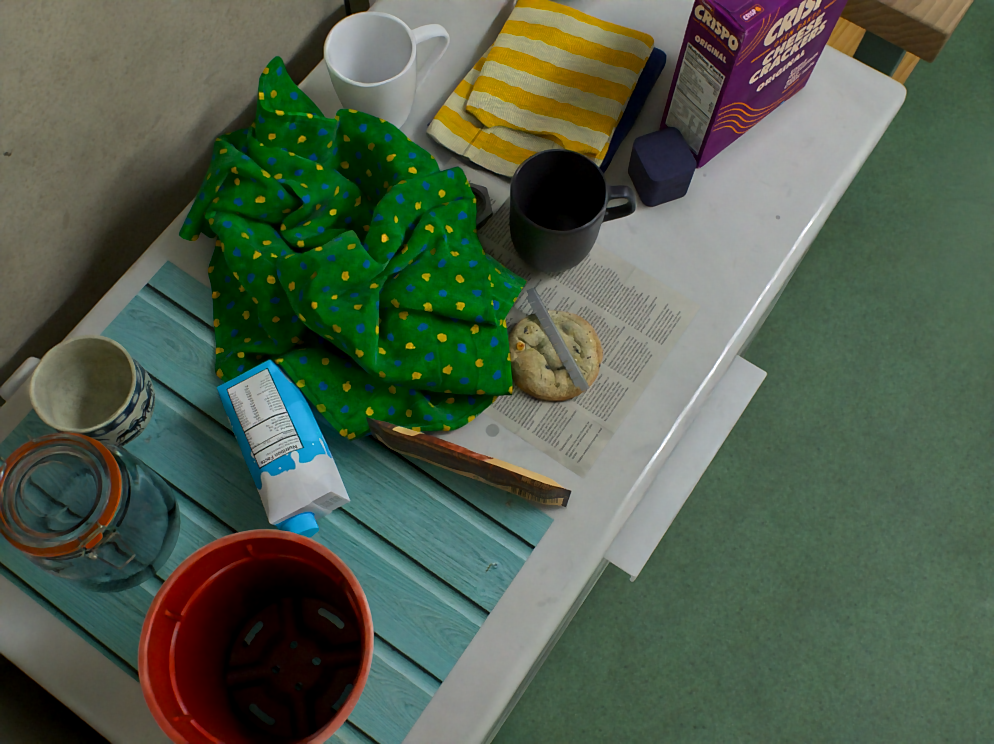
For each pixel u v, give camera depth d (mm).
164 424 938
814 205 1025
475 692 856
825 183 1035
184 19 1042
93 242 1119
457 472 901
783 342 1895
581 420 942
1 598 881
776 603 1723
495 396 946
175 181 1187
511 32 1059
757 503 1785
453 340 899
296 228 975
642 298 987
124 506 782
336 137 974
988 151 2047
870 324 1909
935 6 1079
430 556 895
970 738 1647
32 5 866
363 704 851
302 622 871
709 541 1760
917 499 1789
